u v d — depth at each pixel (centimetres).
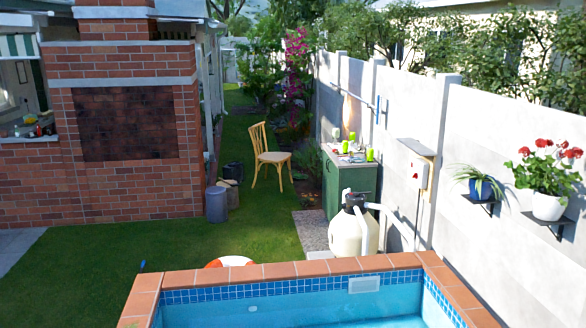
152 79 448.9
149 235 462.8
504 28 525.5
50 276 388.5
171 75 450.5
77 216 486.3
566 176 168.5
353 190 421.2
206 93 681.5
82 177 472.4
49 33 770.6
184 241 451.0
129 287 371.4
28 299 355.7
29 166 459.9
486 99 238.0
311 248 435.4
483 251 248.8
